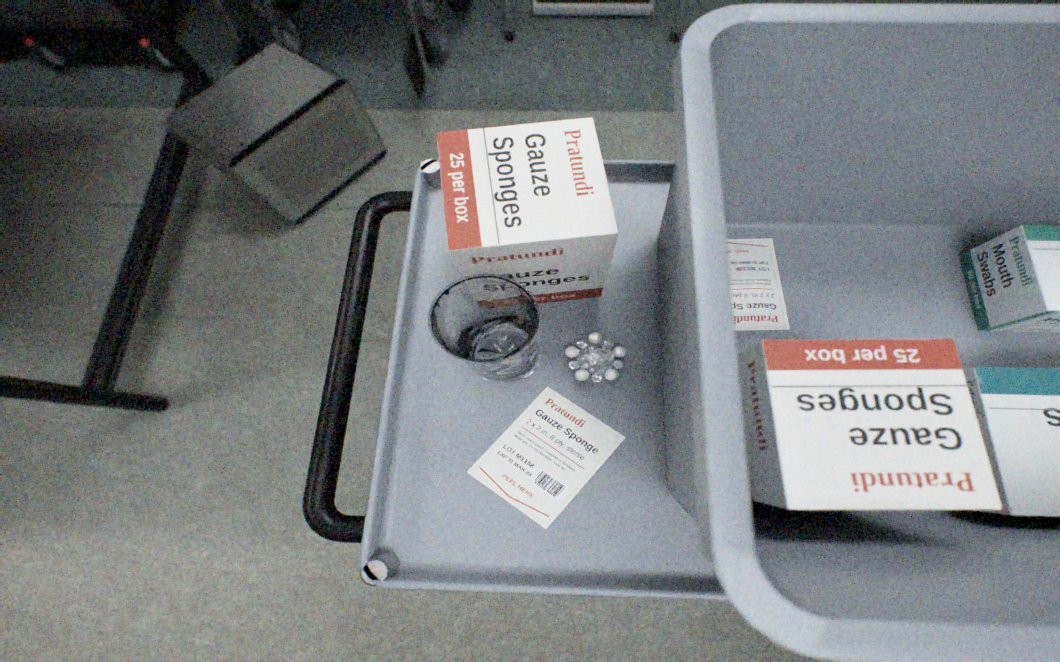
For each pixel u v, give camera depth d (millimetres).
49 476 1271
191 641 1144
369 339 1375
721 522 202
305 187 1407
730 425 215
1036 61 311
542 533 421
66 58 1703
